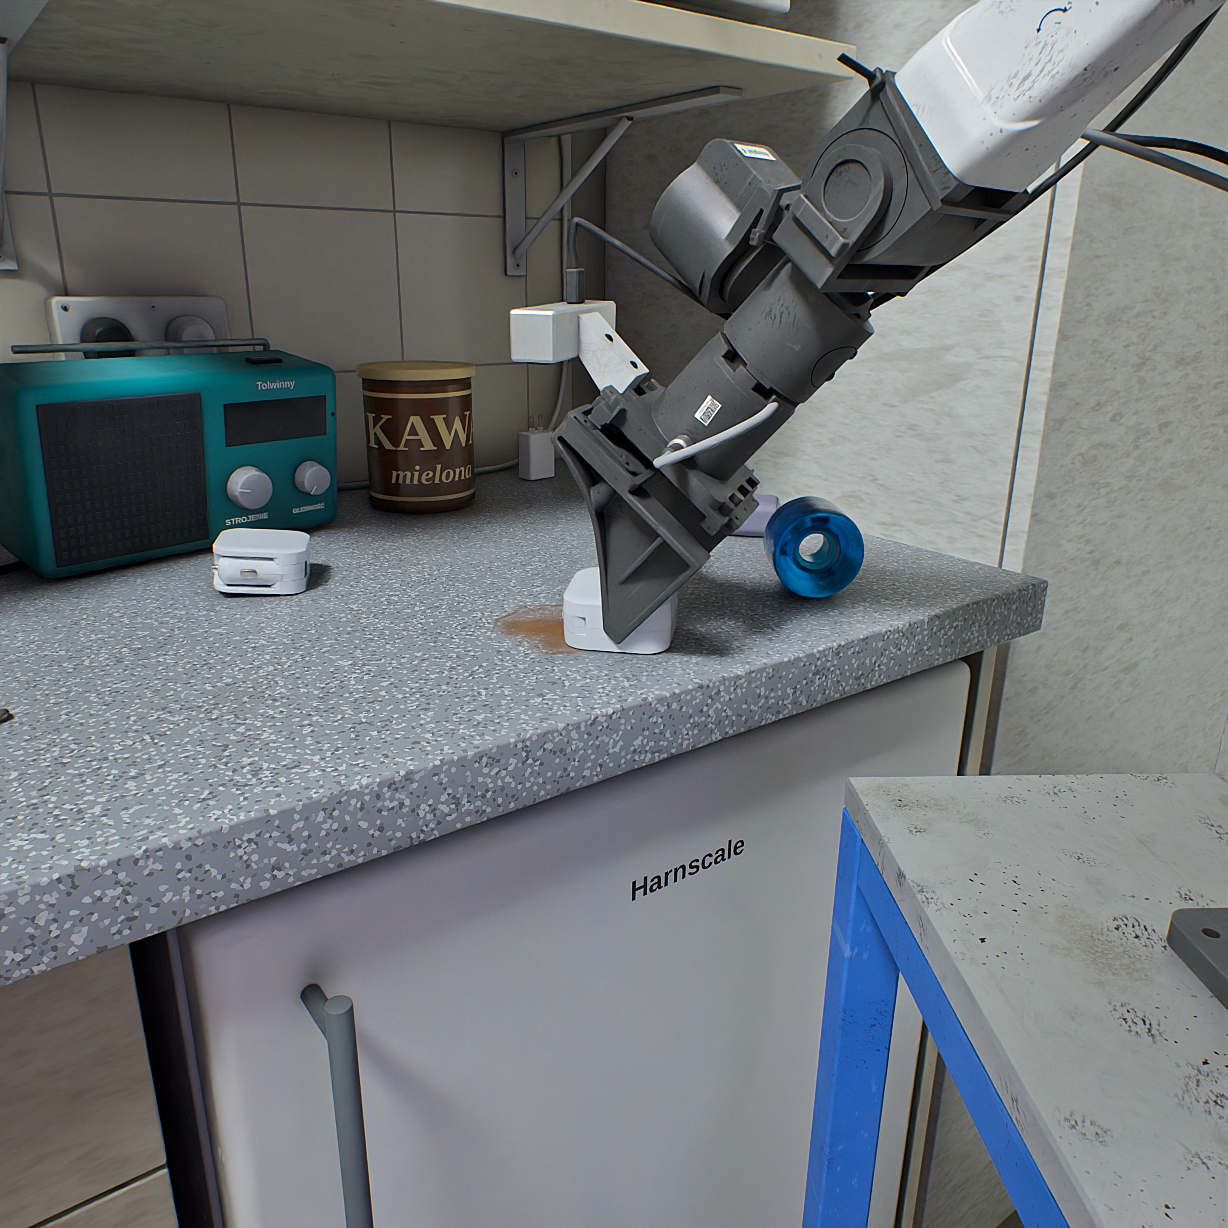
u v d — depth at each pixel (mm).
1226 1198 265
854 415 880
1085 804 465
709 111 953
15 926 341
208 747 437
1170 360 828
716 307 508
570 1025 561
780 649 559
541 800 468
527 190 1041
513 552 754
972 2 722
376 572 699
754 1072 687
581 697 493
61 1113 409
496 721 465
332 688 501
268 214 896
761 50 672
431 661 538
